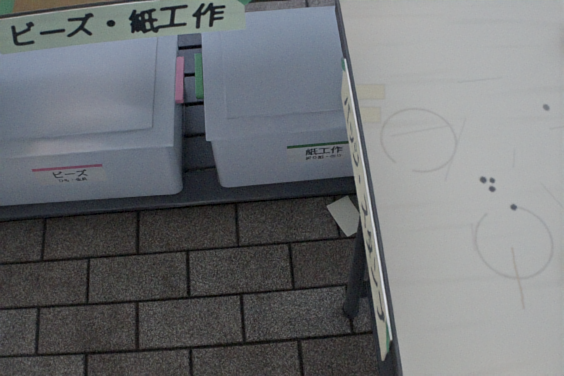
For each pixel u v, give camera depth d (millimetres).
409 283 592
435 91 694
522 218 623
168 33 810
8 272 1358
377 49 721
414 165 651
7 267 1363
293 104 1189
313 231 1405
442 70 708
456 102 687
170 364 1270
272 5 1716
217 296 1340
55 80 1220
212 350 1284
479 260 603
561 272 596
